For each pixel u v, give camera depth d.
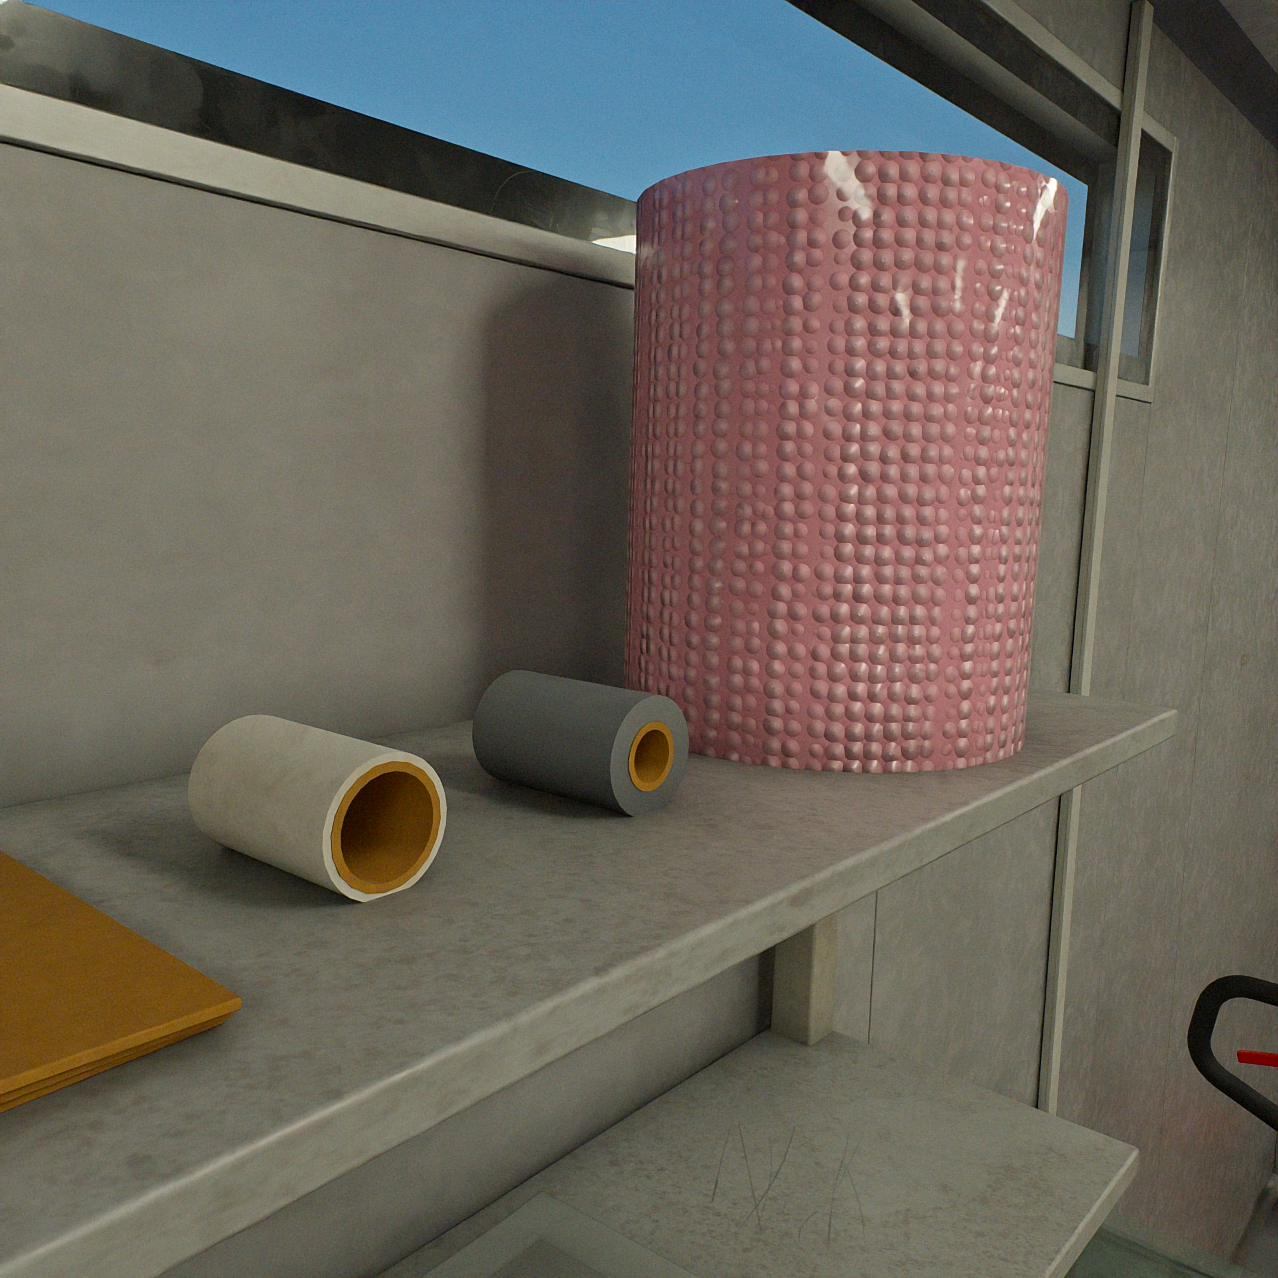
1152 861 1.899
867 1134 0.830
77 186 0.489
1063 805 1.518
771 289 0.559
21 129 0.468
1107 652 1.606
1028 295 0.579
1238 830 2.366
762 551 0.576
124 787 0.516
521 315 0.690
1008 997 1.456
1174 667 1.873
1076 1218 0.746
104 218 0.499
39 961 0.312
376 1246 0.685
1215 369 1.854
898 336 0.551
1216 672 2.085
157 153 0.510
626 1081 0.856
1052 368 0.622
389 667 0.643
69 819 0.468
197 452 0.542
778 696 0.582
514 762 0.517
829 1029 0.978
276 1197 0.255
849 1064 0.928
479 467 0.677
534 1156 0.785
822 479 0.563
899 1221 0.735
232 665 0.568
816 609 0.572
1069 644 1.486
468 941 0.357
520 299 0.688
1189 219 1.659
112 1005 0.288
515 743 0.513
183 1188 0.237
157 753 0.544
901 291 0.548
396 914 0.377
